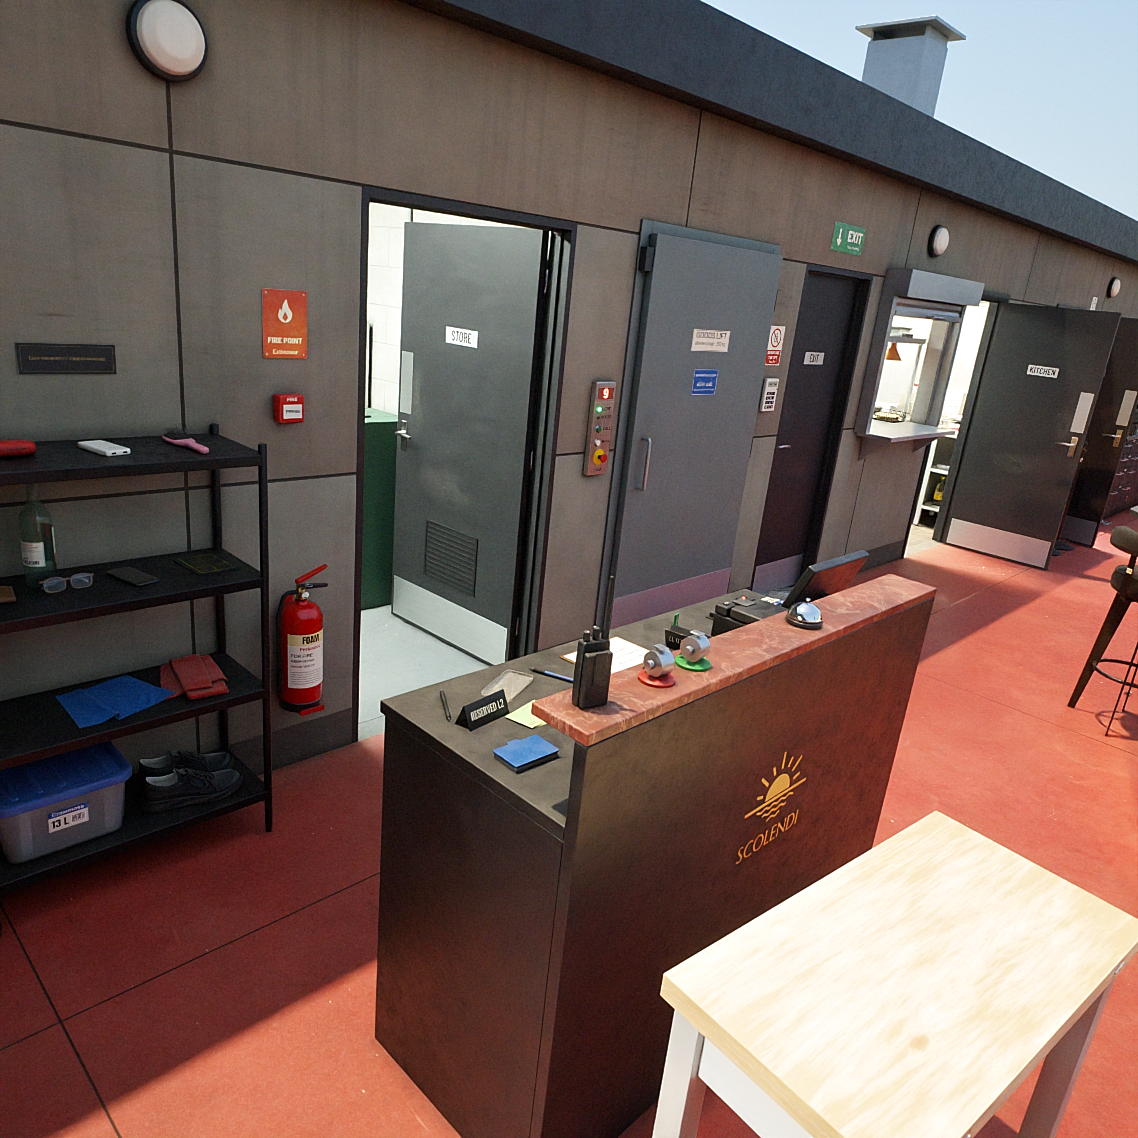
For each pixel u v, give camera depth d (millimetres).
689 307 4035
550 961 1581
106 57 2195
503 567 4032
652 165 3672
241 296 2612
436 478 4256
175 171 2384
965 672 4776
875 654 2199
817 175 4549
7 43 2049
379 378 4842
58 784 2403
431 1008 1918
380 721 3623
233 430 2717
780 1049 1311
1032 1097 1830
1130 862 3192
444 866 1783
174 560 2619
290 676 2974
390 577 4825
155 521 2628
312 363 2839
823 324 5178
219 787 2731
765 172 4231
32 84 2105
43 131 2148
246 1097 1957
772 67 3743
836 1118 1209
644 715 1511
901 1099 1249
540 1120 1687
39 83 2114
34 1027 2074
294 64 2523
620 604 4334
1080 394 6592
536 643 4054
